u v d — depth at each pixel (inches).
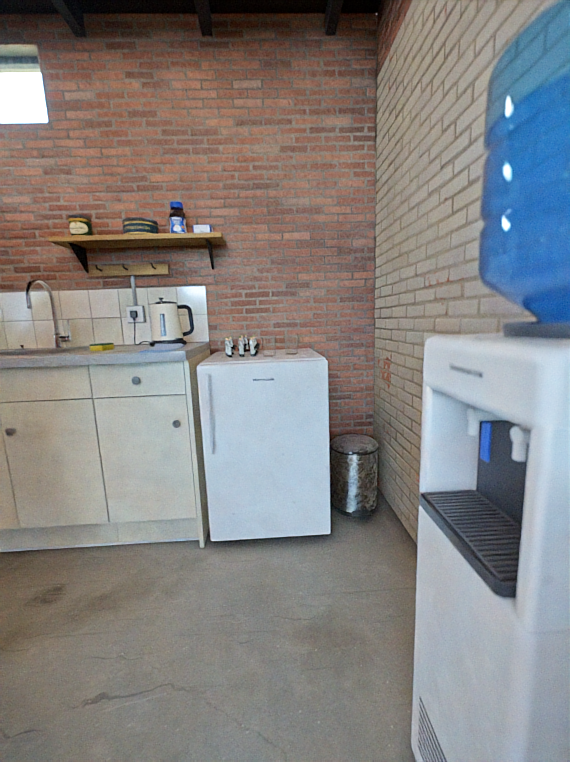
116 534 64.31
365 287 78.23
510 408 16.70
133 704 37.28
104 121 70.19
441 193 47.57
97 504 60.45
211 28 67.75
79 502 60.24
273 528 61.93
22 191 71.66
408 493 64.07
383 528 66.52
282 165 73.09
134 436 58.71
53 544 64.06
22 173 71.05
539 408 15.02
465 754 22.30
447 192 46.05
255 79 70.23
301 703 36.76
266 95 70.72
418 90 53.05
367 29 69.66
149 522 64.21
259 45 69.24
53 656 43.07
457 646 22.71
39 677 40.54
